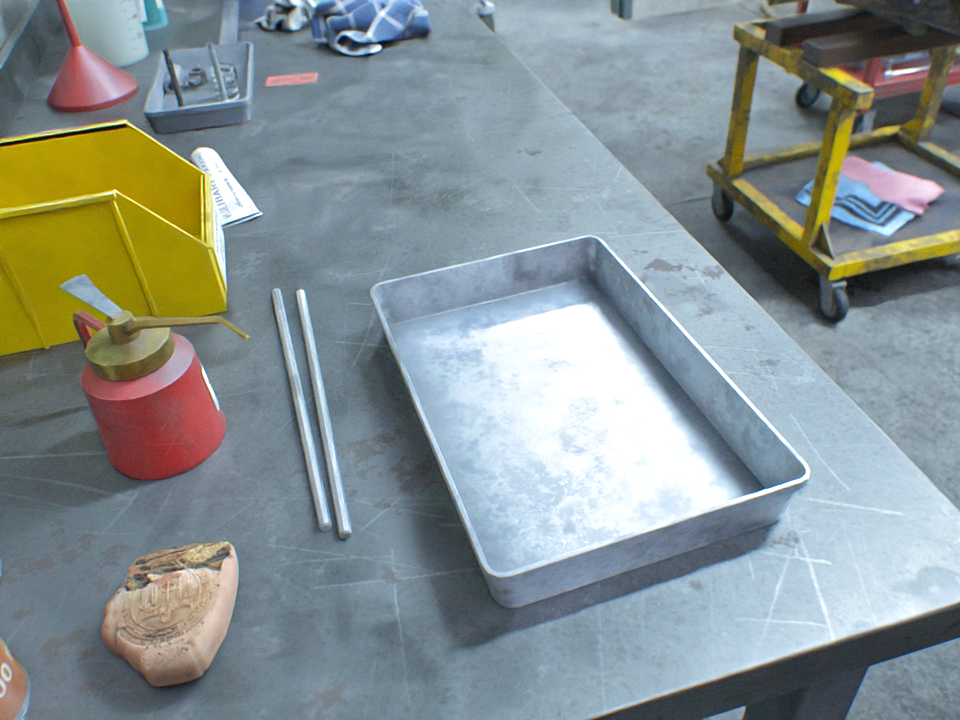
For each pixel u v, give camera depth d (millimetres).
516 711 405
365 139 962
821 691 555
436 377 609
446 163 898
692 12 4051
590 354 619
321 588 469
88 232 622
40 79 1198
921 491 499
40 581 484
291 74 1153
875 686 1289
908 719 1245
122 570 487
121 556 495
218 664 434
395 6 1217
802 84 3005
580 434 553
